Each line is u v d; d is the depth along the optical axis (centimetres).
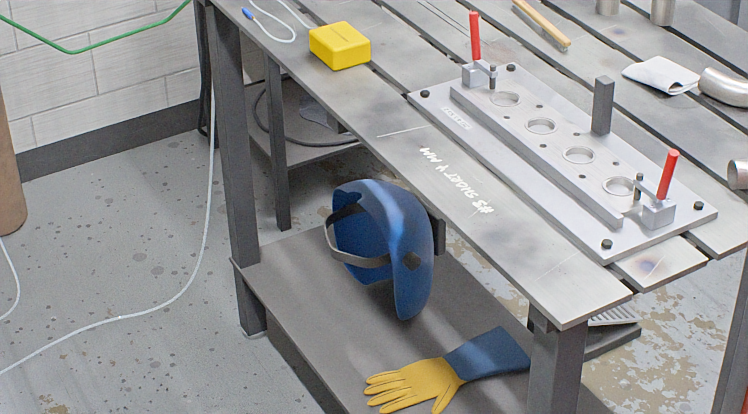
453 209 156.2
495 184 160.8
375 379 225.6
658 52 191.8
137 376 259.8
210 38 227.7
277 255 261.0
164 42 326.0
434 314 243.7
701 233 150.6
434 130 172.5
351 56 187.4
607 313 261.3
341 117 176.1
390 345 236.1
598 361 261.2
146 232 304.6
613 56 190.7
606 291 141.5
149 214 311.2
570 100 179.1
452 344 236.0
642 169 161.0
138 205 314.7
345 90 182.6
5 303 281.2
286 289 251.3
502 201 157.5
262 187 320.6
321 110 318.9
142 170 328.7
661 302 277.3
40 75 311.0
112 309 279.1
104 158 334.3
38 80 311.5
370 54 189.3
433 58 190.7
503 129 167.3
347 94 181.6
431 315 243.4
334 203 238.8
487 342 232.7
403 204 227.6
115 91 325.8
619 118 174.5
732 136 170.0
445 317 242.8
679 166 163.7
